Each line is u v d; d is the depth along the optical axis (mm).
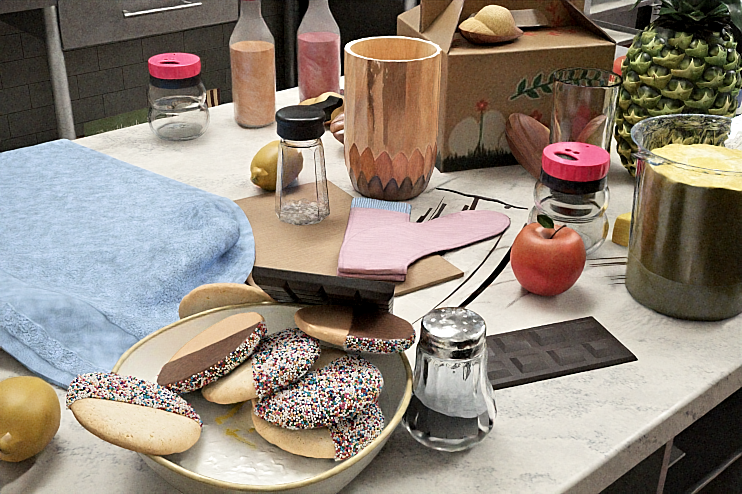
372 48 942
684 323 738
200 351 587
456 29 1027
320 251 830
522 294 775
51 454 586
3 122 2723
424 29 1016
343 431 529
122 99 2954
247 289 638
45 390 580
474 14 1023
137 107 3000
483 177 1000
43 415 565
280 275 565
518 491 562
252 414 545
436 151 942
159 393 545
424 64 875
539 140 973
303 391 537
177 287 741
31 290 712
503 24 965
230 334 588
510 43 988
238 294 638
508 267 817
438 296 770
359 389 537
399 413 533
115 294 740
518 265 755
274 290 595
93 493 555
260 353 567
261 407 533
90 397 507
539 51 975
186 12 2232
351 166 934
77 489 558
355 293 564
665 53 902
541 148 974
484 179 995
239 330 586
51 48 2052
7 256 772
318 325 565
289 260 814
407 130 897
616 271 814
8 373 664
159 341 612
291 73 3283
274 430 529
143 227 868
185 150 1058
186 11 2231
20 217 883
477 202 940
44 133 2820
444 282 792
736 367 688
